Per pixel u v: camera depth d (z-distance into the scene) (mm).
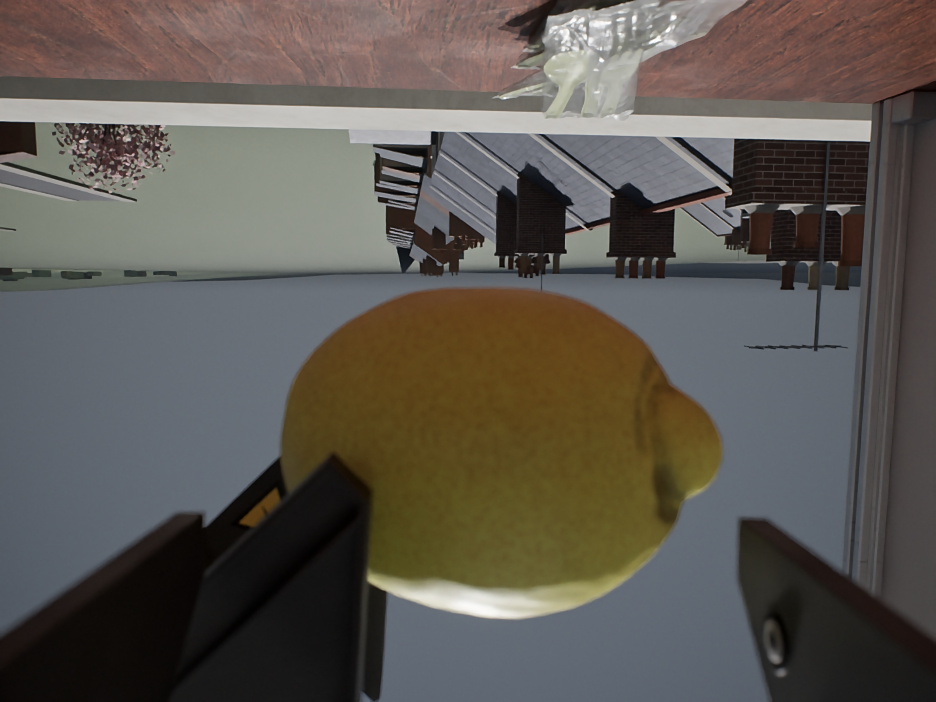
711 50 600
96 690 86
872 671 80
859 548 802
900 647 74
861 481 798
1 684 69
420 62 640
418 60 634
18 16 533
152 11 521
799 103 2219
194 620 132
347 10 516
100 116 2262
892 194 761
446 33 563
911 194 762
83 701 83
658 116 2203
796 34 560
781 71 660
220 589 131
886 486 796
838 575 94
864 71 658
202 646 133
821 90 726
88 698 84
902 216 765
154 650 102
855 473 811
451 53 614
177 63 649
